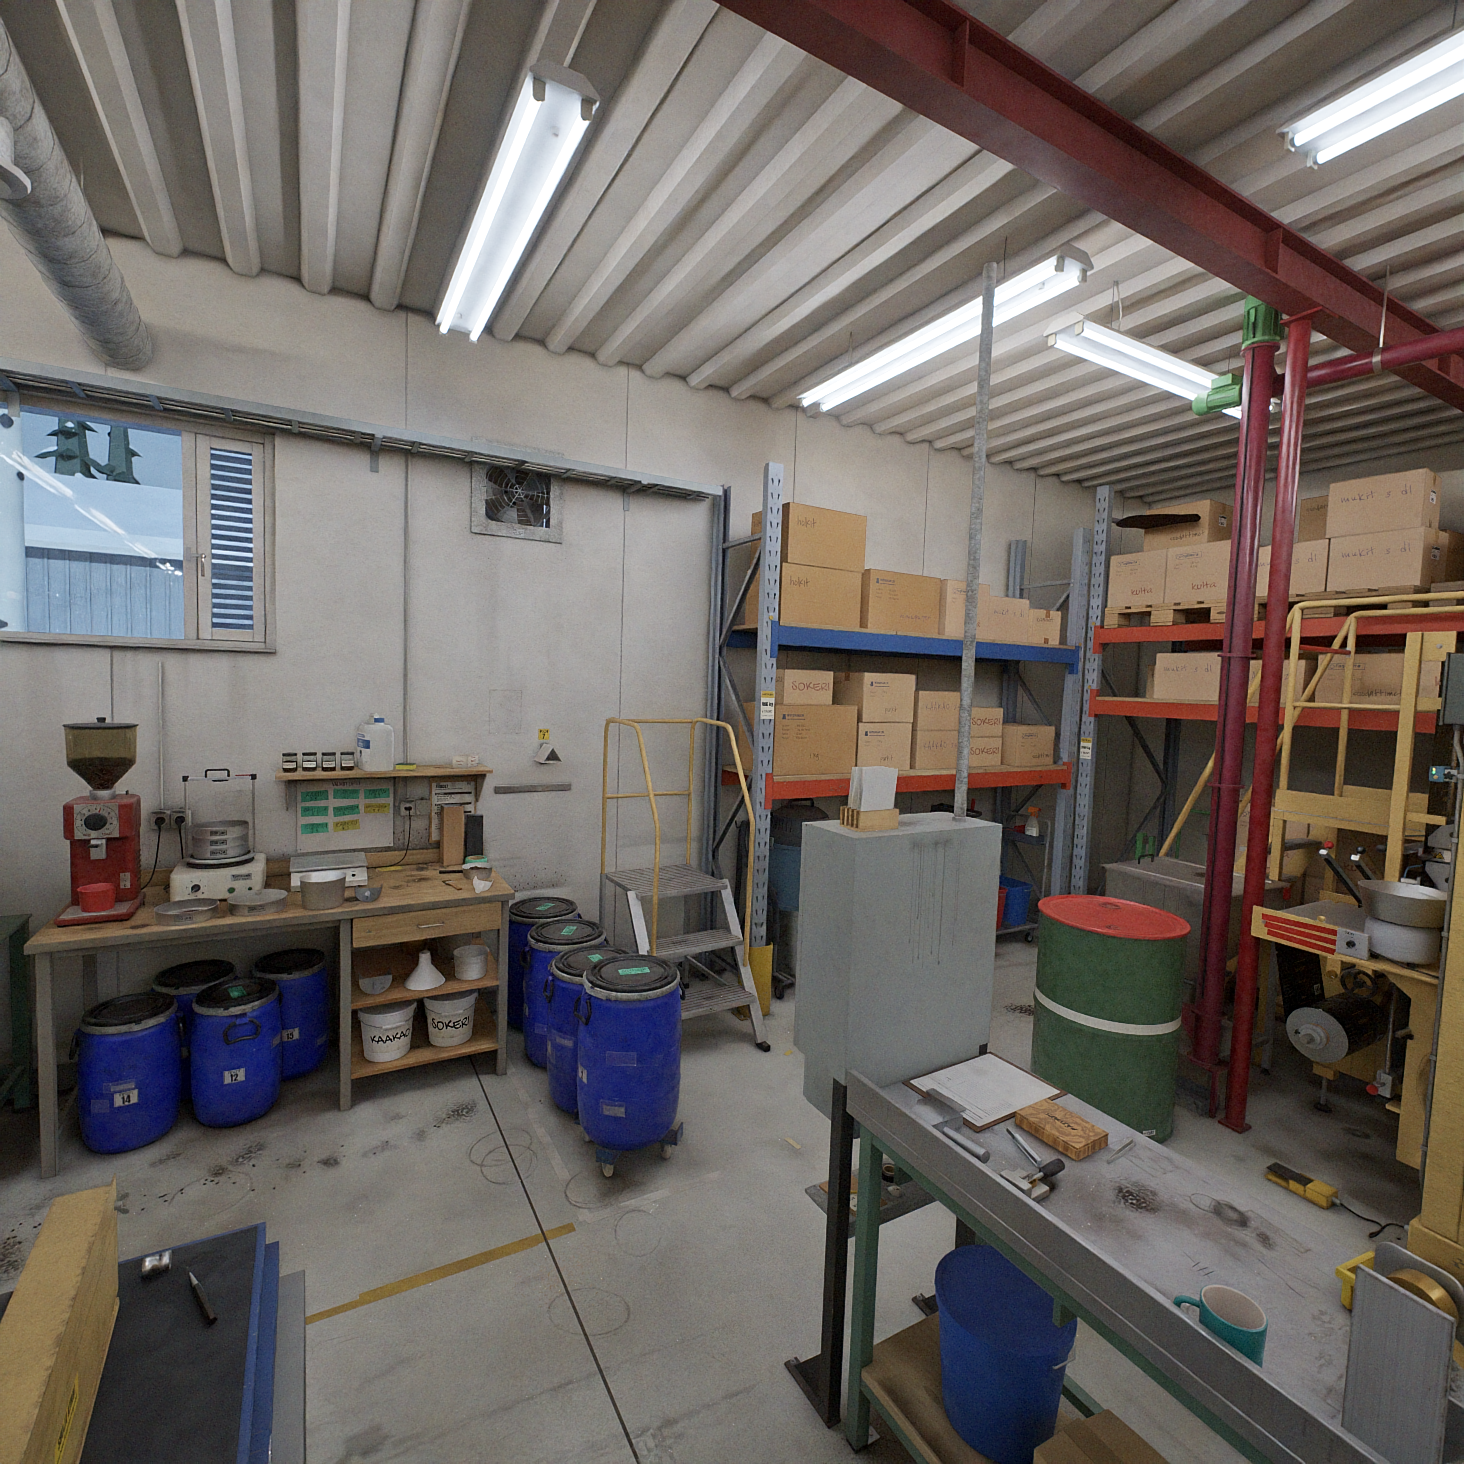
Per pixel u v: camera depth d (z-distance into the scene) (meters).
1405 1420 0.907
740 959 3.874
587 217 2.838
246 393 3.299
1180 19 1.891
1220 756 3.224
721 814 4.660
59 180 1.976
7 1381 0.663
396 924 3.096
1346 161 2.411
